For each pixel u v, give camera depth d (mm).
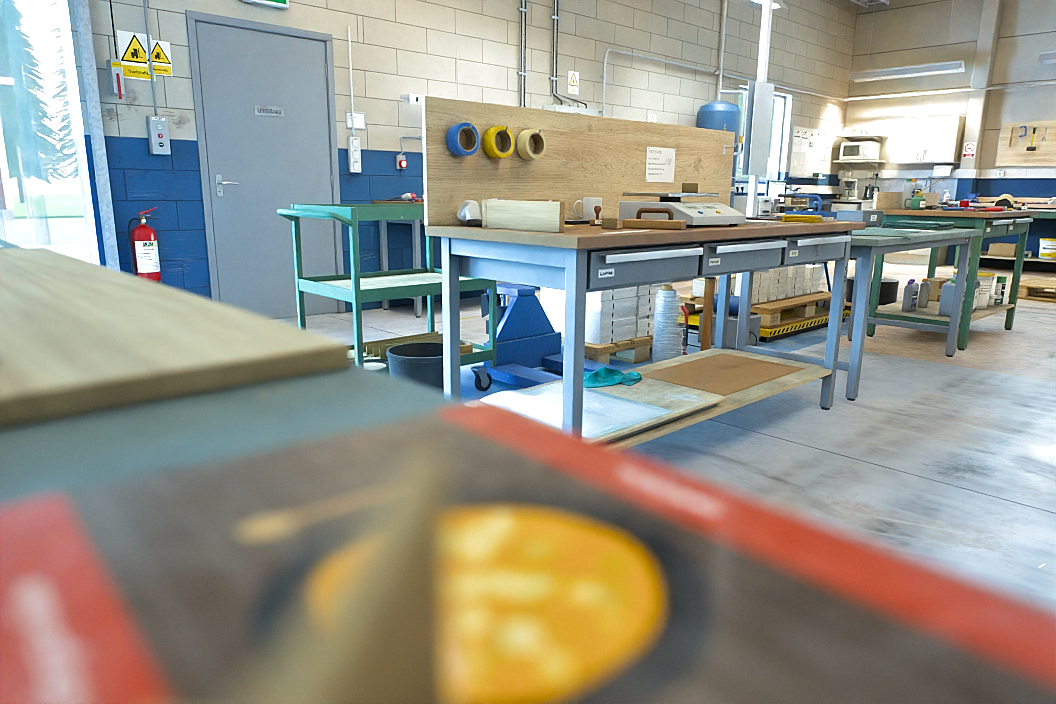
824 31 10504
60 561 169
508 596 156
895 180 11031
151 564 168
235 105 5031
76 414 330
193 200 4950
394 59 5813
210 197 5020
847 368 3563
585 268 2055
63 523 187
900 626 147
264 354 389
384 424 269
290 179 5394
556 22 6883
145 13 4522
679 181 3379
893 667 135
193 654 136
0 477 260
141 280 684
